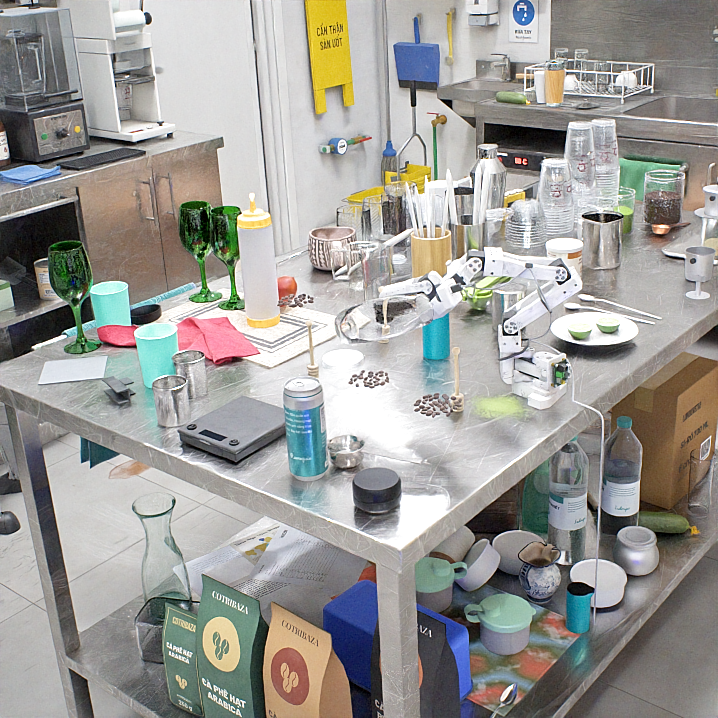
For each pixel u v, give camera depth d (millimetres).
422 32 5123
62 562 2116
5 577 2867
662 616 2574
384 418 1692
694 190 3850
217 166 3846
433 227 2162
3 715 2368
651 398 2499
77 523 3105
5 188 3204
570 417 1663
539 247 2472
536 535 2407
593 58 4594
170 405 1685
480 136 4387
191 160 3743
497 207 2575
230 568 2433
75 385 1873
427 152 5349
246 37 4793
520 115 4214
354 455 1530
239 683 1820
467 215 2327
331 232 2452
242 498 1531
